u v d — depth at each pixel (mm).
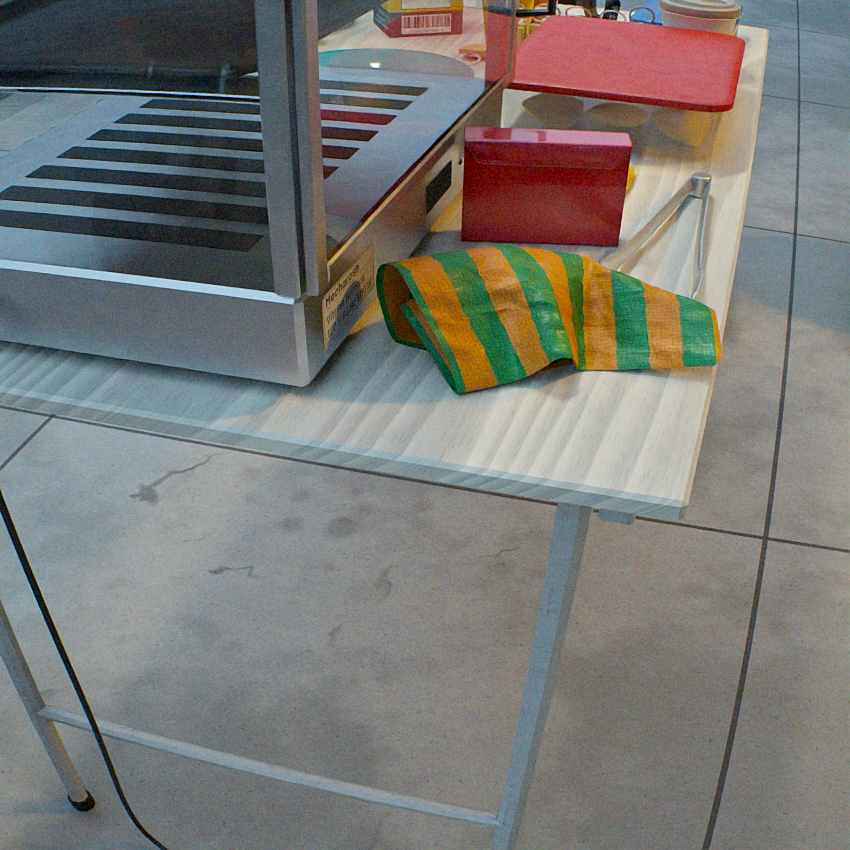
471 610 1495
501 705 1355
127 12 657
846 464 1774
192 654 1415
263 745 1292
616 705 1354
